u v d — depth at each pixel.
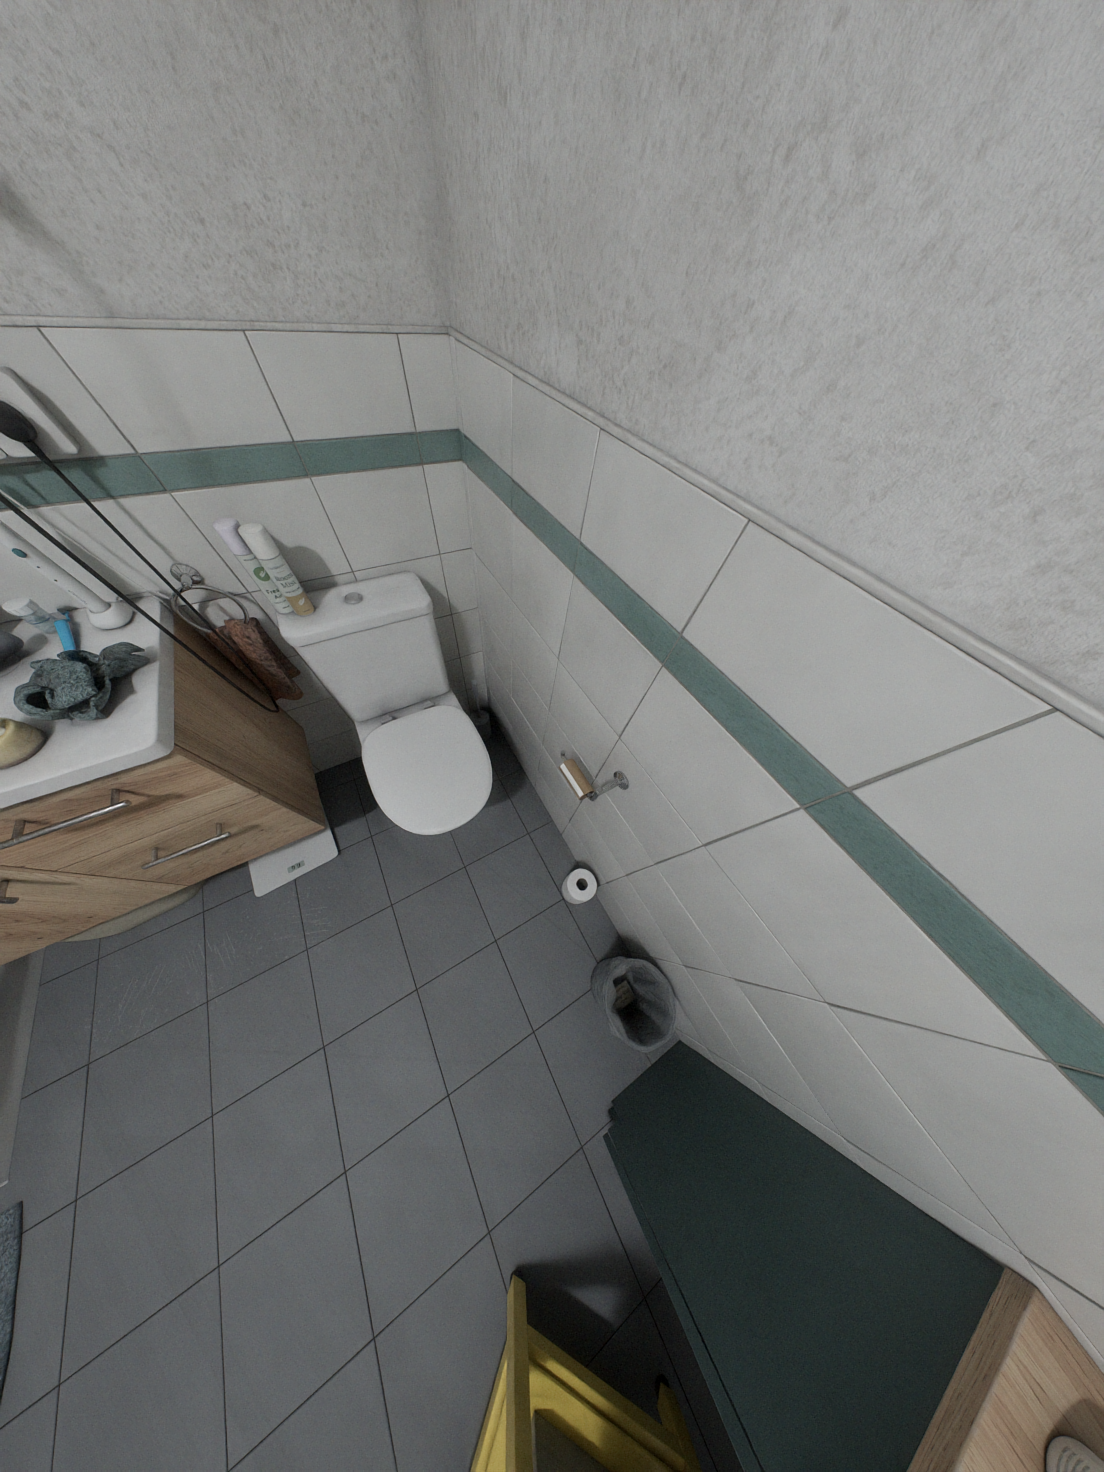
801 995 0.461
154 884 0.800
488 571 0.883
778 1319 0.404
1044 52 0.132
